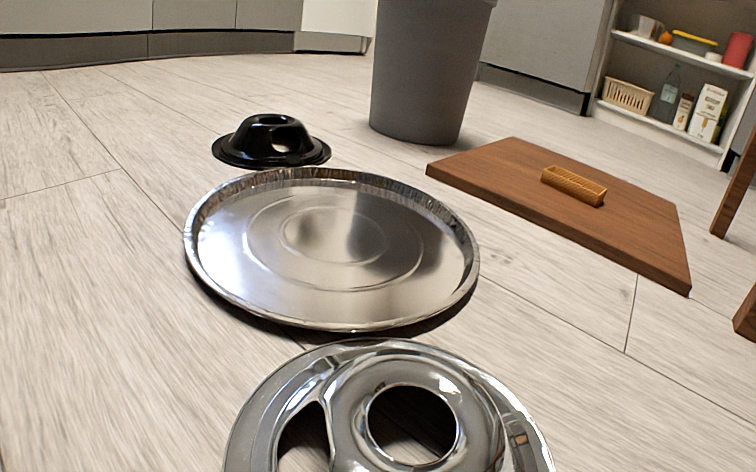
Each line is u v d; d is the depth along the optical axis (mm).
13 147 463
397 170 600
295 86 1099
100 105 712
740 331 348
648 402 255
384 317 305
